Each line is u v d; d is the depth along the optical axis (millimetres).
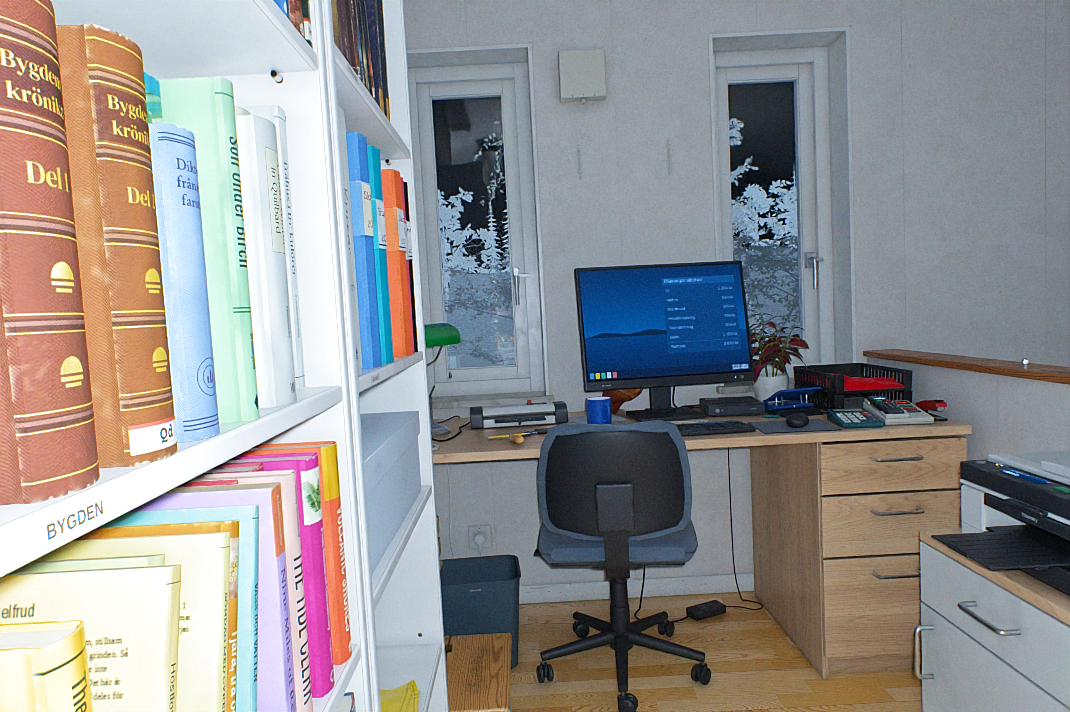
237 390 497
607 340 2316
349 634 724
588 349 2305
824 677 2056
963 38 2570
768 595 2498
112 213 349
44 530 277
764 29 2562
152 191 379
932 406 2085
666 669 2158
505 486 2673
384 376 964
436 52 2559
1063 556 1195
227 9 563
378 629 1386
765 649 2248
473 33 2554
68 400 306
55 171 305
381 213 1026
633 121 2581
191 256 426
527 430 2281
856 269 2626
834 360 2801
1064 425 1692
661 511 1881
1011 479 1288
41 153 297
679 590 2695
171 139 415
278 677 539
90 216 349
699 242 2614
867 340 2645
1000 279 2633
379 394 1354
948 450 1991
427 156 2760
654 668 2168
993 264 2629
